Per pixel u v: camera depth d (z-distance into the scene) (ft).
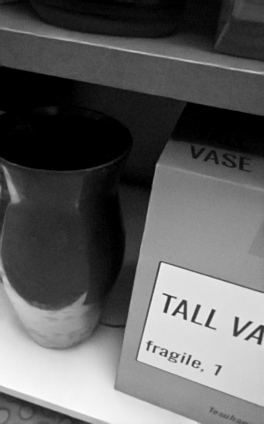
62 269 0.968
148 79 0.504
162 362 1.047
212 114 0.905
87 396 1.224
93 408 1.194
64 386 1.243
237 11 1.030
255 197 0.637
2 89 1.607
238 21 0.851
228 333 0.876
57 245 0.936
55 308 1.059
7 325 1.415
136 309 0.940
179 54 0.497
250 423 1.086
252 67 0.479
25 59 0.536
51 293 1.006
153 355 1.041
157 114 2.076
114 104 2.111
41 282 0.984
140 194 2.287
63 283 0.990
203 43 0.581
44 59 0.528
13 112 1.029
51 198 0.845
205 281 0.798
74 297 1.036
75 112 1.110
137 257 1.811
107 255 1.036
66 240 0.935
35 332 1.247
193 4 1.061
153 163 2.278
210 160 0.695
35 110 1.077
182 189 0.677
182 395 1.121
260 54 0.556
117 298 1.584
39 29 0.535
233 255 0.729
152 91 0.513
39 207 0.876
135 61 0.494
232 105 0.494
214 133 0.806
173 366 1.041
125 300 1.580
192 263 0.779
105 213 0.979
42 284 0.988
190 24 0.733
